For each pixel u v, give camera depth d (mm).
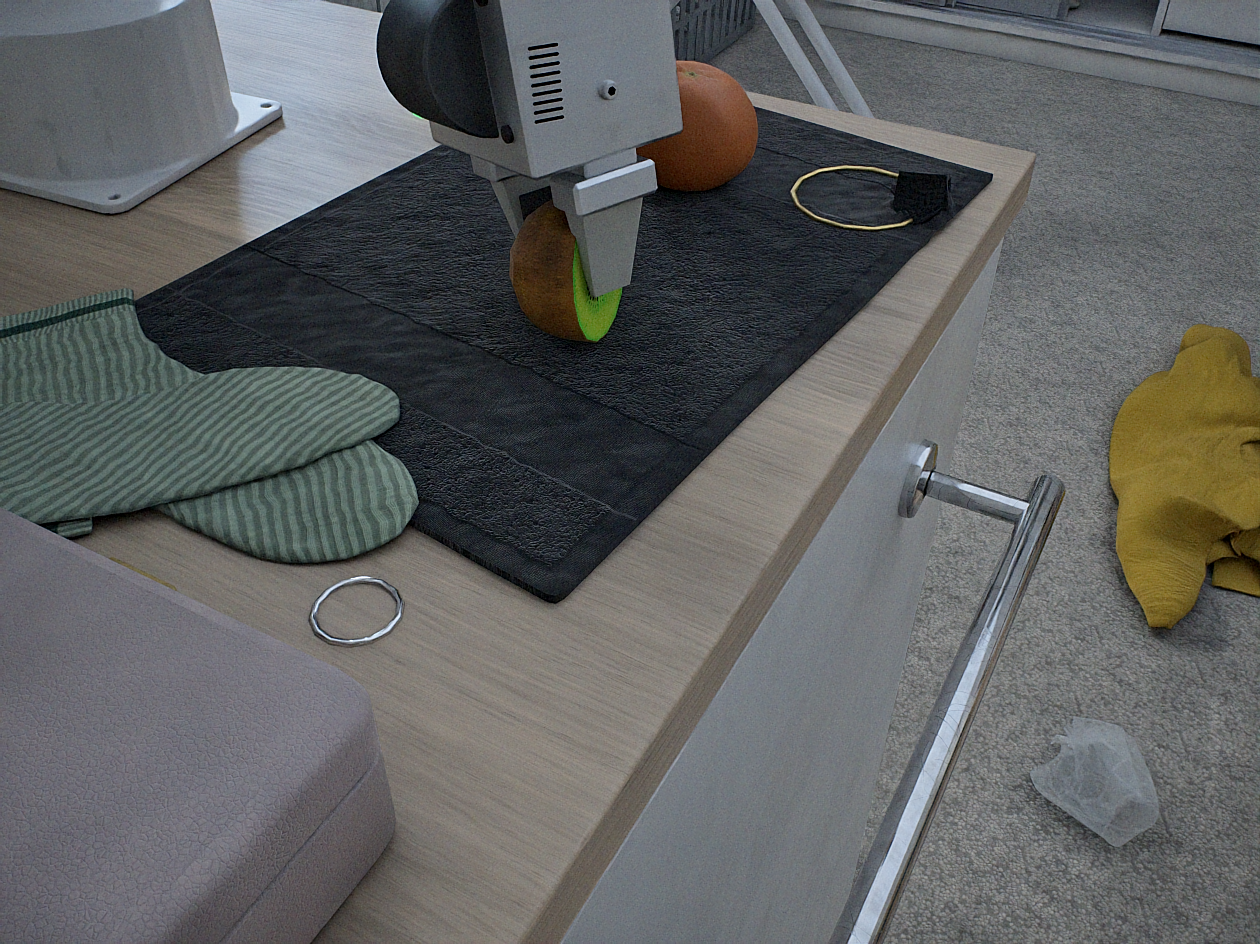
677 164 528
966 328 573
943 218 533
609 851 314
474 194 552
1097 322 1851
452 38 371
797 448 413
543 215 428
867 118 629
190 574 364
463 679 333
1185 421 1579
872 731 758
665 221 532
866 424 434
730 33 2729
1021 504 548
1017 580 508
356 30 726
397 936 274
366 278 493
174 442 400
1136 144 2352
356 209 540
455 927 276
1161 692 1284
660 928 397
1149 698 1277
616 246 422
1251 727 1248
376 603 355
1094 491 1540
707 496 394
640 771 316
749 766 443
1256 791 1187
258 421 406
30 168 550
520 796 303
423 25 370
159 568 366
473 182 561
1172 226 2092
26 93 525
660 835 357
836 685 567
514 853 291
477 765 311
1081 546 1460
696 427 416
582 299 431
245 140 604
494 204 544
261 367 430
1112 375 1741
